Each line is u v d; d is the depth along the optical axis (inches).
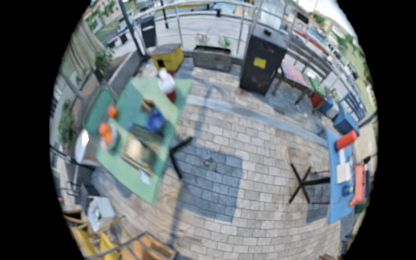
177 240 34.40
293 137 51.53
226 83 63.88
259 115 55.80
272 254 30.48
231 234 36.04
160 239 33.74
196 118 54.84
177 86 24.97
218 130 52.57
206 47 63.35
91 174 39.82
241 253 32.37
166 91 19.50
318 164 45.09
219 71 68.08
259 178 44.46
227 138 51.16
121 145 19.34
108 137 16.70
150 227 35.35
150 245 30.10
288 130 52.88
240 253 32.39
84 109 47.13
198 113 55.90
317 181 29.67
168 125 21.12
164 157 18.81
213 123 53.88
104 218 25.67
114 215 33.26
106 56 47.24
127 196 39.35
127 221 34.49
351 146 47.64
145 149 16.12
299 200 39.13
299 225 34.14
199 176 44.98
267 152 48.69
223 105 57.71
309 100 63.23
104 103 26.06
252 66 47.03
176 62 64.29
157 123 20.93
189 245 33.88
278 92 63.16
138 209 37.79
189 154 48.32
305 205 37.64
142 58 73.30
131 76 70.35
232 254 32.39
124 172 17.24
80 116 45.07
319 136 51.87
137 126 20.95
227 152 48.80
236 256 31.91
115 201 37.21
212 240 35.11
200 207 40.33
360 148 36.27
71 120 27.20
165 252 29.77
